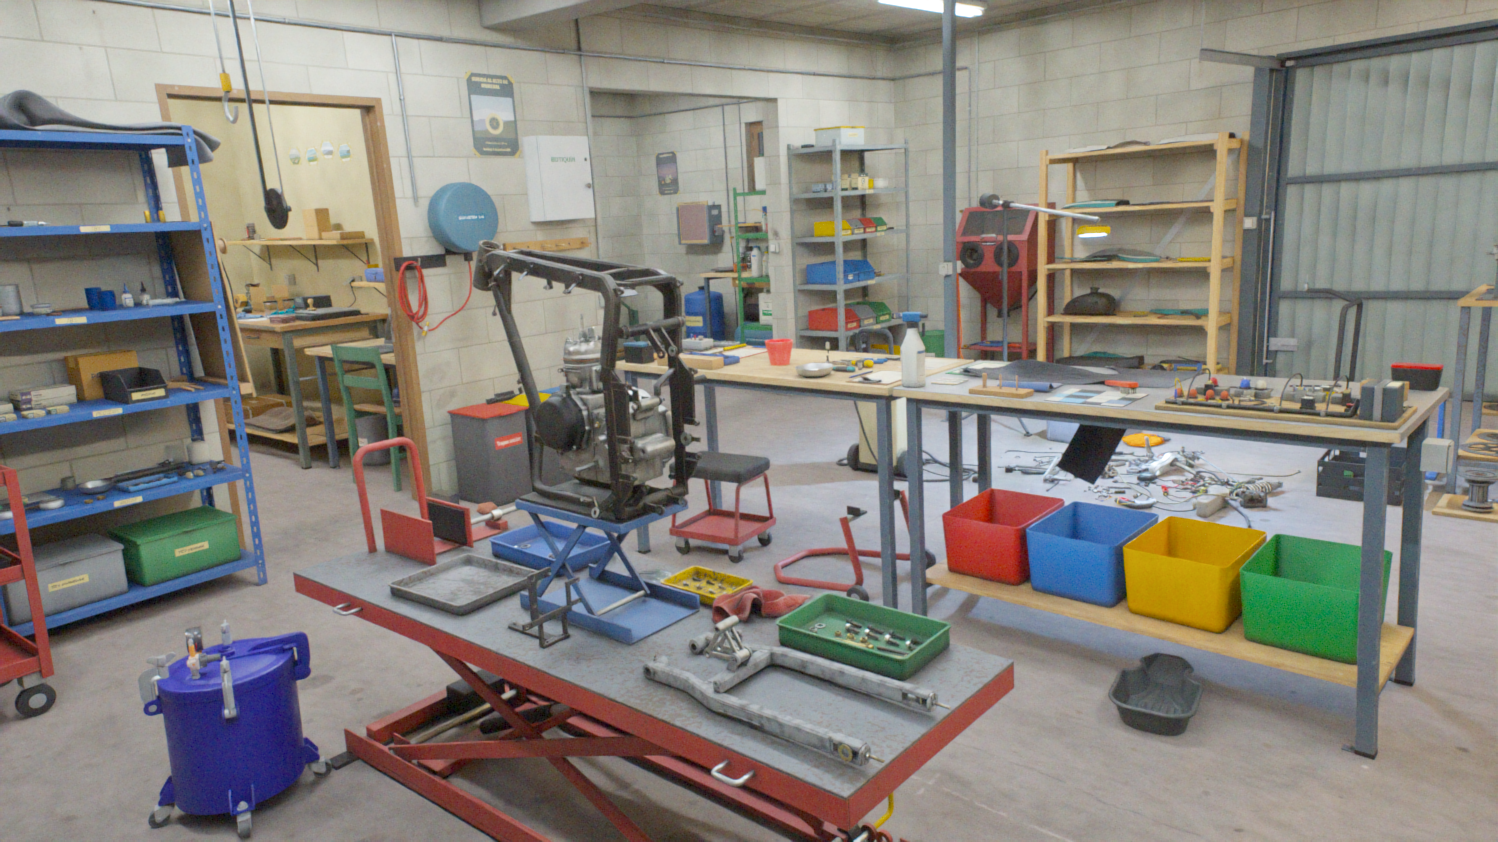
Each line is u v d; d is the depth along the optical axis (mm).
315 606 4160
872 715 1922
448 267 5490
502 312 2538
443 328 5496
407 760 2891
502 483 5361
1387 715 2932
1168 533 3434
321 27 4906
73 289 4258
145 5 4361
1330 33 6525
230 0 3216
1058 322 7945
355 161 6638
